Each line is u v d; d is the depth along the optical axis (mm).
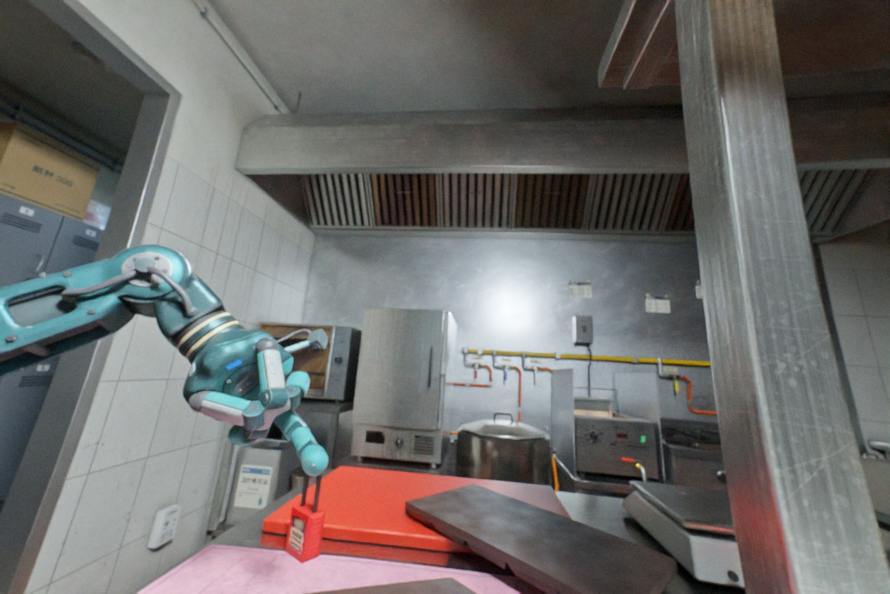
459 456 1805
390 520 449
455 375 2333
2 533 1095
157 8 1407
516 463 1647
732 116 237
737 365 212
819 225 2160
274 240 2178
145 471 1410
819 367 196
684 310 2279
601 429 1664
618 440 1645
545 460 1728
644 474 1536
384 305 2500
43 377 2123
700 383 2167
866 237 2278
